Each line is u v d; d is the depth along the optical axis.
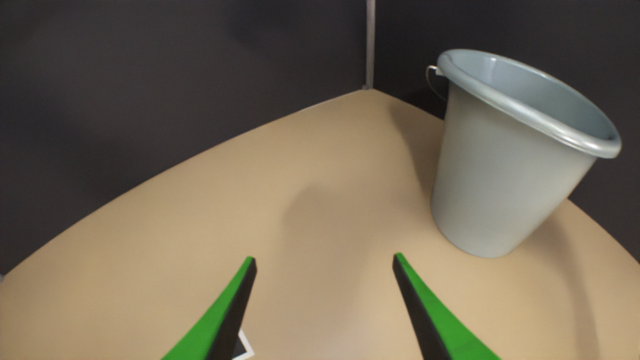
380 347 0.258
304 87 0.693
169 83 0.453
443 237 0.373
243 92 0.587
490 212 0.259
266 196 0.472
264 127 0.673
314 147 0.583
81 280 0.312
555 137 0.139
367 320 0.288
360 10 0.635
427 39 0.560
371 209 0.432
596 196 0.312
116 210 0.460
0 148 0.199
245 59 0.537
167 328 0.274
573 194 0.372
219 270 0.354
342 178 0.497
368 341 0.266
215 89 0.535
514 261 0.315
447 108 0.292
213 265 0.361
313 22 0.580
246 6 0.455
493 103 0.176
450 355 0.053
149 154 0.507
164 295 0.315
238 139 0.637
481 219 0.277
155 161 0.527
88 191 0.427
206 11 0.409
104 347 0.226
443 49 0.537
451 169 0.301
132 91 0.404
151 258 0.367
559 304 0.234
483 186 0.250
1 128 0.188
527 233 0.257
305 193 0.472
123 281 0.325
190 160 0.584
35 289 0.263
